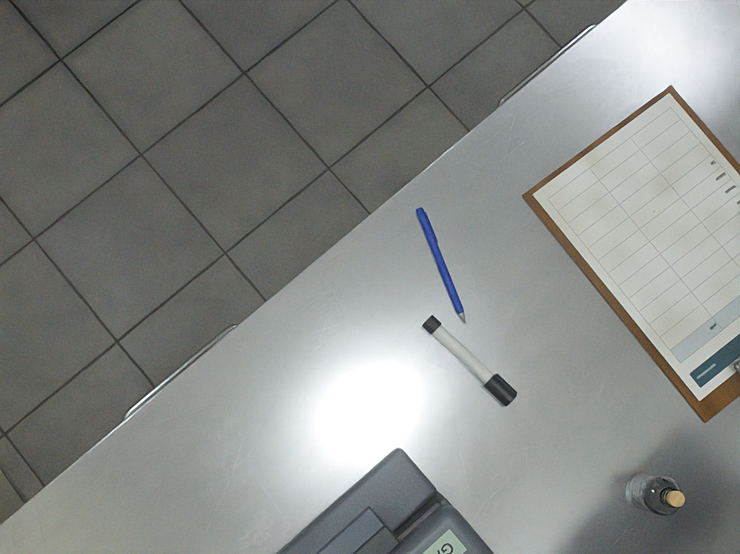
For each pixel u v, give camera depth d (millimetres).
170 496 903
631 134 978
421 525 776
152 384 1775
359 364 931
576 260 951
